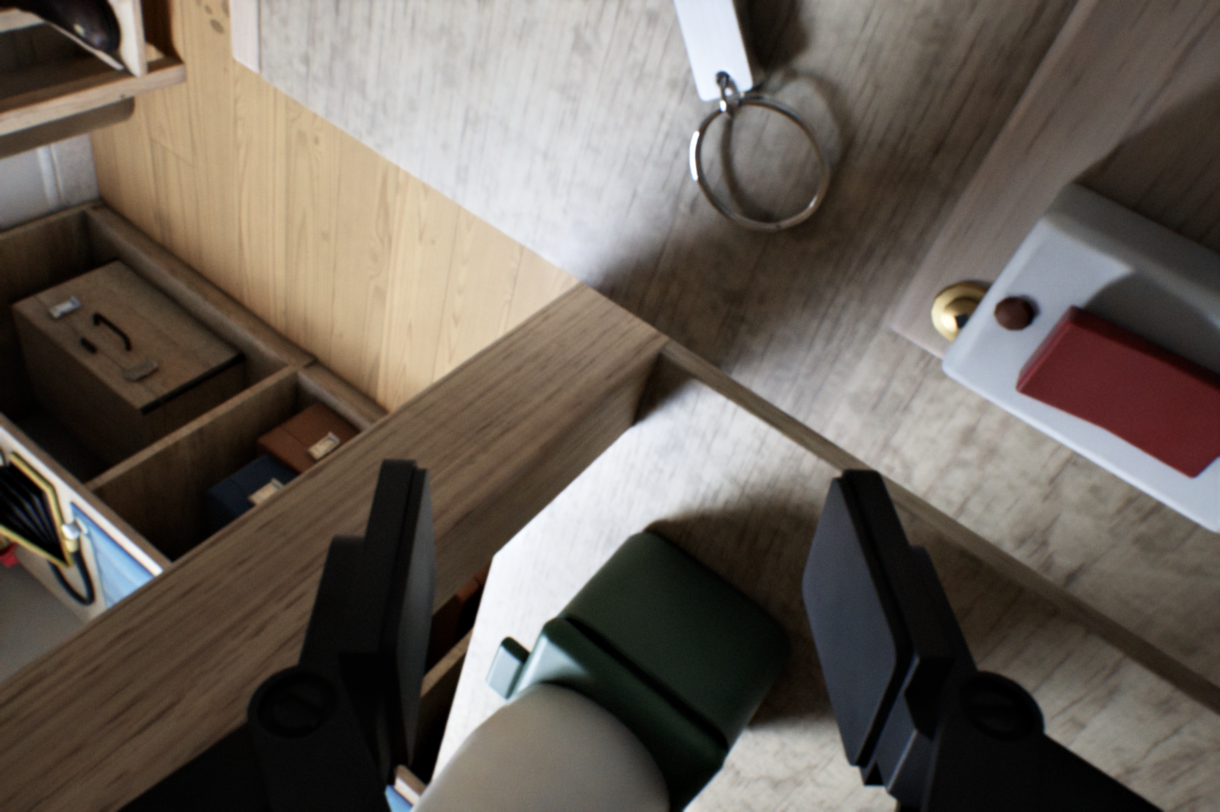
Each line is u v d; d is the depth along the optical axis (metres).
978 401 0.224
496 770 0.307
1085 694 0.297
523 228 0.282
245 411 1.976
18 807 0.182
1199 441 0.159
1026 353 0.173
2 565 2.186
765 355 0.253
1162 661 0.283
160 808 0.108
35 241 2.190
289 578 0.231
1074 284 0.162
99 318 2.075
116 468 1.762
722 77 0.210
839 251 0.225
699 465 0.345
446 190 0.292
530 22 0.244
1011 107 0.188
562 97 0.250
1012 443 0.224
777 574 0.350
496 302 1.660
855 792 0.388
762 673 0.343
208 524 2.103
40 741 0.192
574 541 0.413
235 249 2.066
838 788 0.393
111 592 1.816
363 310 1.903
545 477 0.297
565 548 0.420
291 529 0.241
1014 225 0.183
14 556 2.053
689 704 0.324
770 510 0.336
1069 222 0.159
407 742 0.134
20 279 2.214
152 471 1.830
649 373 0.333
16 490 1.733
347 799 0.105
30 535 1.765
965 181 0.200
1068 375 0.163
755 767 0.420
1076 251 0.160
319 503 0.249
